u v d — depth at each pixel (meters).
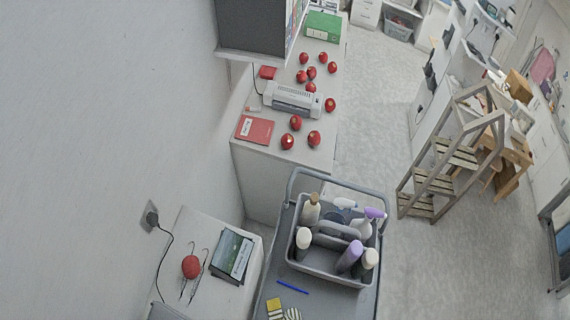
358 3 3.160
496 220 1.805
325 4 2.154
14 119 0.196
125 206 0.542
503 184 1.834
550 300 1.131
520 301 1.305
